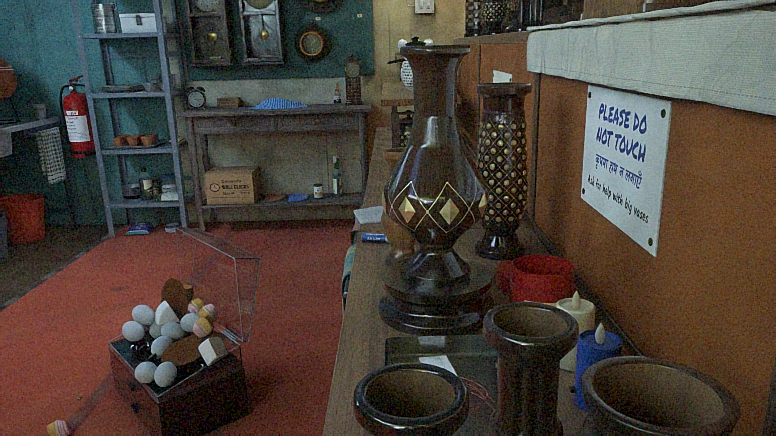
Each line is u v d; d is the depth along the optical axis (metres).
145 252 3.547
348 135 3.953
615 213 0.692
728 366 0.466
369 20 3.741
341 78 3.853
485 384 0.606
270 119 3.616
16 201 3.899
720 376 0.478
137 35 3.497
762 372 0.423
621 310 0.685
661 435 0.336
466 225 0.701
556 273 0.775
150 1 3.735
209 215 4.115
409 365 0.297
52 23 3.778
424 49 0.655
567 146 0.881
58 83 3.879
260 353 2.331
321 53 3.766
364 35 3.766
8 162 4.027
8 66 3.587
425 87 0.681
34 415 1.977
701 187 0.500
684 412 0.393
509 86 0.877
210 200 3.775
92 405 2.020
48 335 2.535
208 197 3.770
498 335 0.327
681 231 0.537
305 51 3.726
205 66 3.828
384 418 0.255
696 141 0.507
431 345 0.661
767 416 0.412
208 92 3.885
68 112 3.761
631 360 0.413
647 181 0.603
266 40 3.765
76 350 2.400
